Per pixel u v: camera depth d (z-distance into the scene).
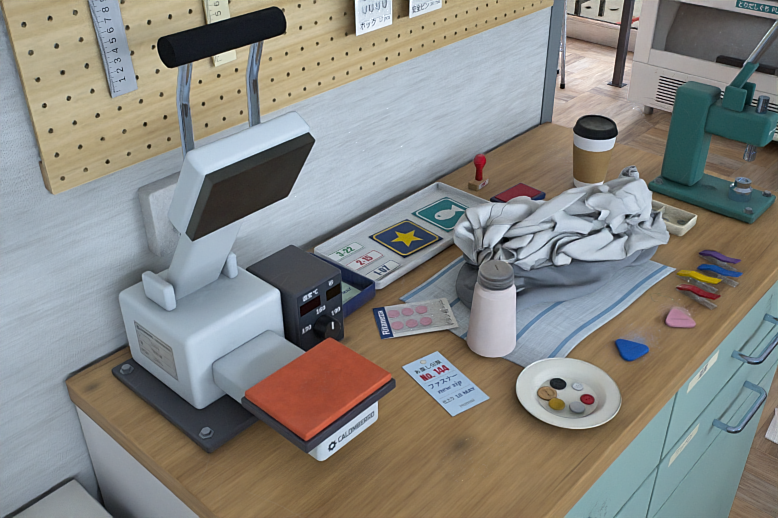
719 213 1.193
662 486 1.050
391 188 1.236
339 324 0.901
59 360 0.897
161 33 0.824
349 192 1.165
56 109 0.770
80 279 0.880
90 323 0.911
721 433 1.216
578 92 3.997
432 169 1.299
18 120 0.765
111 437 0.862
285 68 0.965
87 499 0.931
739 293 1.023
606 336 0.952
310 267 0.901
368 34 1.050
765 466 1.931
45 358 0.883
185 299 0.843
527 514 0.734
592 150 1.208
